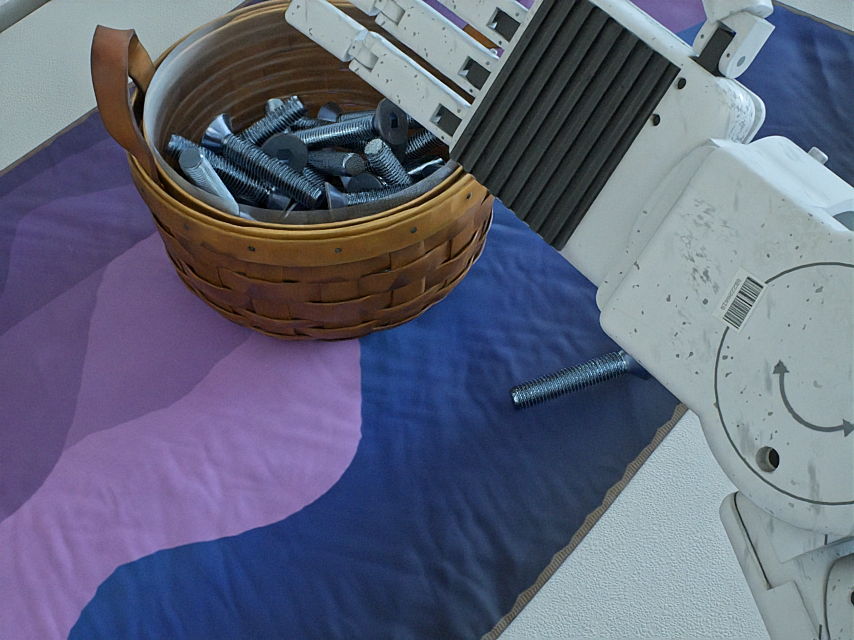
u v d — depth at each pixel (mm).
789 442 414
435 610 646
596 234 500
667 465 694
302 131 777
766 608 437
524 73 514
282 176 732
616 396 722
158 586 658
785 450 414
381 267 692
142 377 740
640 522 674
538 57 510
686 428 708
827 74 877
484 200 722
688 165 440
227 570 663
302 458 703
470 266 750
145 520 682
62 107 883
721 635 634
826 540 429
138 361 747
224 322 763
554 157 506
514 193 516
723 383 426
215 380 737
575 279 774
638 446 701
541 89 509
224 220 679
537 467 695
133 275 787
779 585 439
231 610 650
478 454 701
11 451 711
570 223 504
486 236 798
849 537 445
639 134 491
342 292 696
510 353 742
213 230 674
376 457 702
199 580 660
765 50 894
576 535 669
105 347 754
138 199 826
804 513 411
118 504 689
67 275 789
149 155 687
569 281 773
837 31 904
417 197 733
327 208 752
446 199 681
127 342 756
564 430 709
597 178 498
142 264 793
